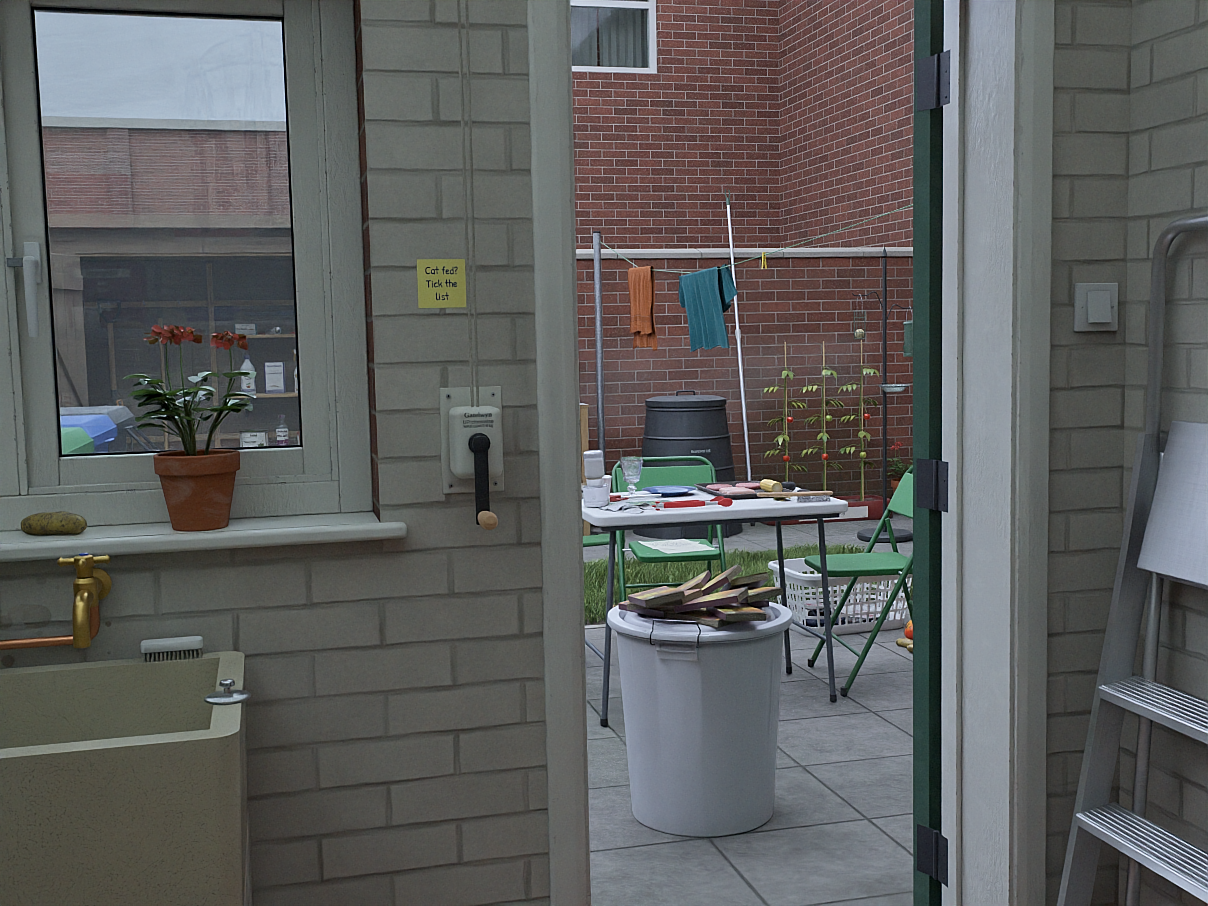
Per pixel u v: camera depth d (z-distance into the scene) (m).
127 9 2.092
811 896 3.079
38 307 2.089
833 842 3.397
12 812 1.555
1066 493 2.402
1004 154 2.347
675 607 3.437
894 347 9.366
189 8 2.107
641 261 8.857
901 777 3.873
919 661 2.708
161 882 1.606
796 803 3.679
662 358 8.950
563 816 2.200
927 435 2.647
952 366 2.531
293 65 2.153
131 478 2.145
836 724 4.399
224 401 2.064
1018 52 2.304
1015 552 2.384
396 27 2.042
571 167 2.127
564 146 2.109
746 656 3.395
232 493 2.080
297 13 2.148
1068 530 2.409
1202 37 2.182
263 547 2.058
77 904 1.585
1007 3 2.319
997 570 2.429
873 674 5.018
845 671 5.069
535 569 2.169
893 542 5.099
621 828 3.521
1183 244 2.245
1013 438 2.366
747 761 3.444
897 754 4.080
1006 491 2.387
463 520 2.132
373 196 2.054
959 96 2.468
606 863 3.293
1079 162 2.352
